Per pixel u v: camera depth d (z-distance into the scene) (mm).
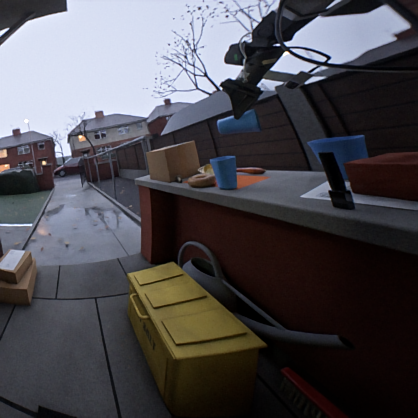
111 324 274
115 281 499
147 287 255
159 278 261
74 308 407
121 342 199
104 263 692
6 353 231
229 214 209
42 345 254
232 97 167
